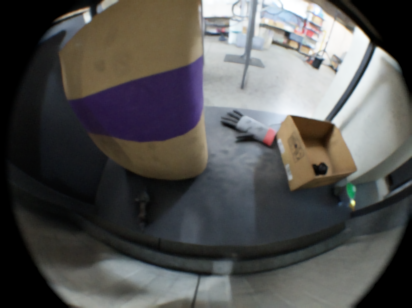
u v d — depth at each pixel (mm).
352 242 248
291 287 168
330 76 2027
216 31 3318
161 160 234
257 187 373
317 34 2211
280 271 296
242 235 301
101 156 495
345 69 319
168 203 346
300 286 155
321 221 295
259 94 974
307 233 283
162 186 372
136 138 172
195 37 97
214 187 374
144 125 153
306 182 282
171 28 75
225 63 1368
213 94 947
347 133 426
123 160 266
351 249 196
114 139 197
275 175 392
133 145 196
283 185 373
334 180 312
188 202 350
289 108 898
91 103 113
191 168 283
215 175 393
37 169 123
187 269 349
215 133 478
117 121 143
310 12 1340
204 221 323
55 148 213
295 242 421
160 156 220
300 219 311
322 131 424
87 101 109
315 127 408
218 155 430
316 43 2610
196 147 235
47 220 159
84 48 66
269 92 1007
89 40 61
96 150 457
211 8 2391
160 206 340
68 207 181
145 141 180
